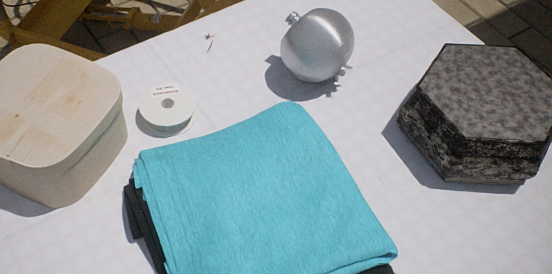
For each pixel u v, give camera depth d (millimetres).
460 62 509
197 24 611
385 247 423
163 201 457
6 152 437
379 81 571
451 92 489
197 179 466
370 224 434
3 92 471
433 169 512
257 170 469
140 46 591
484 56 514
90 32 1681
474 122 469
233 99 553
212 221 445
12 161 433
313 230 436
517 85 493
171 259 440
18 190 479
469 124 468
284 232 435
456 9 1770
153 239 452
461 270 457
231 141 494
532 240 475
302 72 533
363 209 444
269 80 568
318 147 479
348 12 627
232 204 451
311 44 515
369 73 576
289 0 636
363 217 438
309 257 419
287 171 470
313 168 470
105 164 496
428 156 511
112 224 473
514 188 503
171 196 459
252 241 431
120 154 513
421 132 501
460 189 501
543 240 474
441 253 465
